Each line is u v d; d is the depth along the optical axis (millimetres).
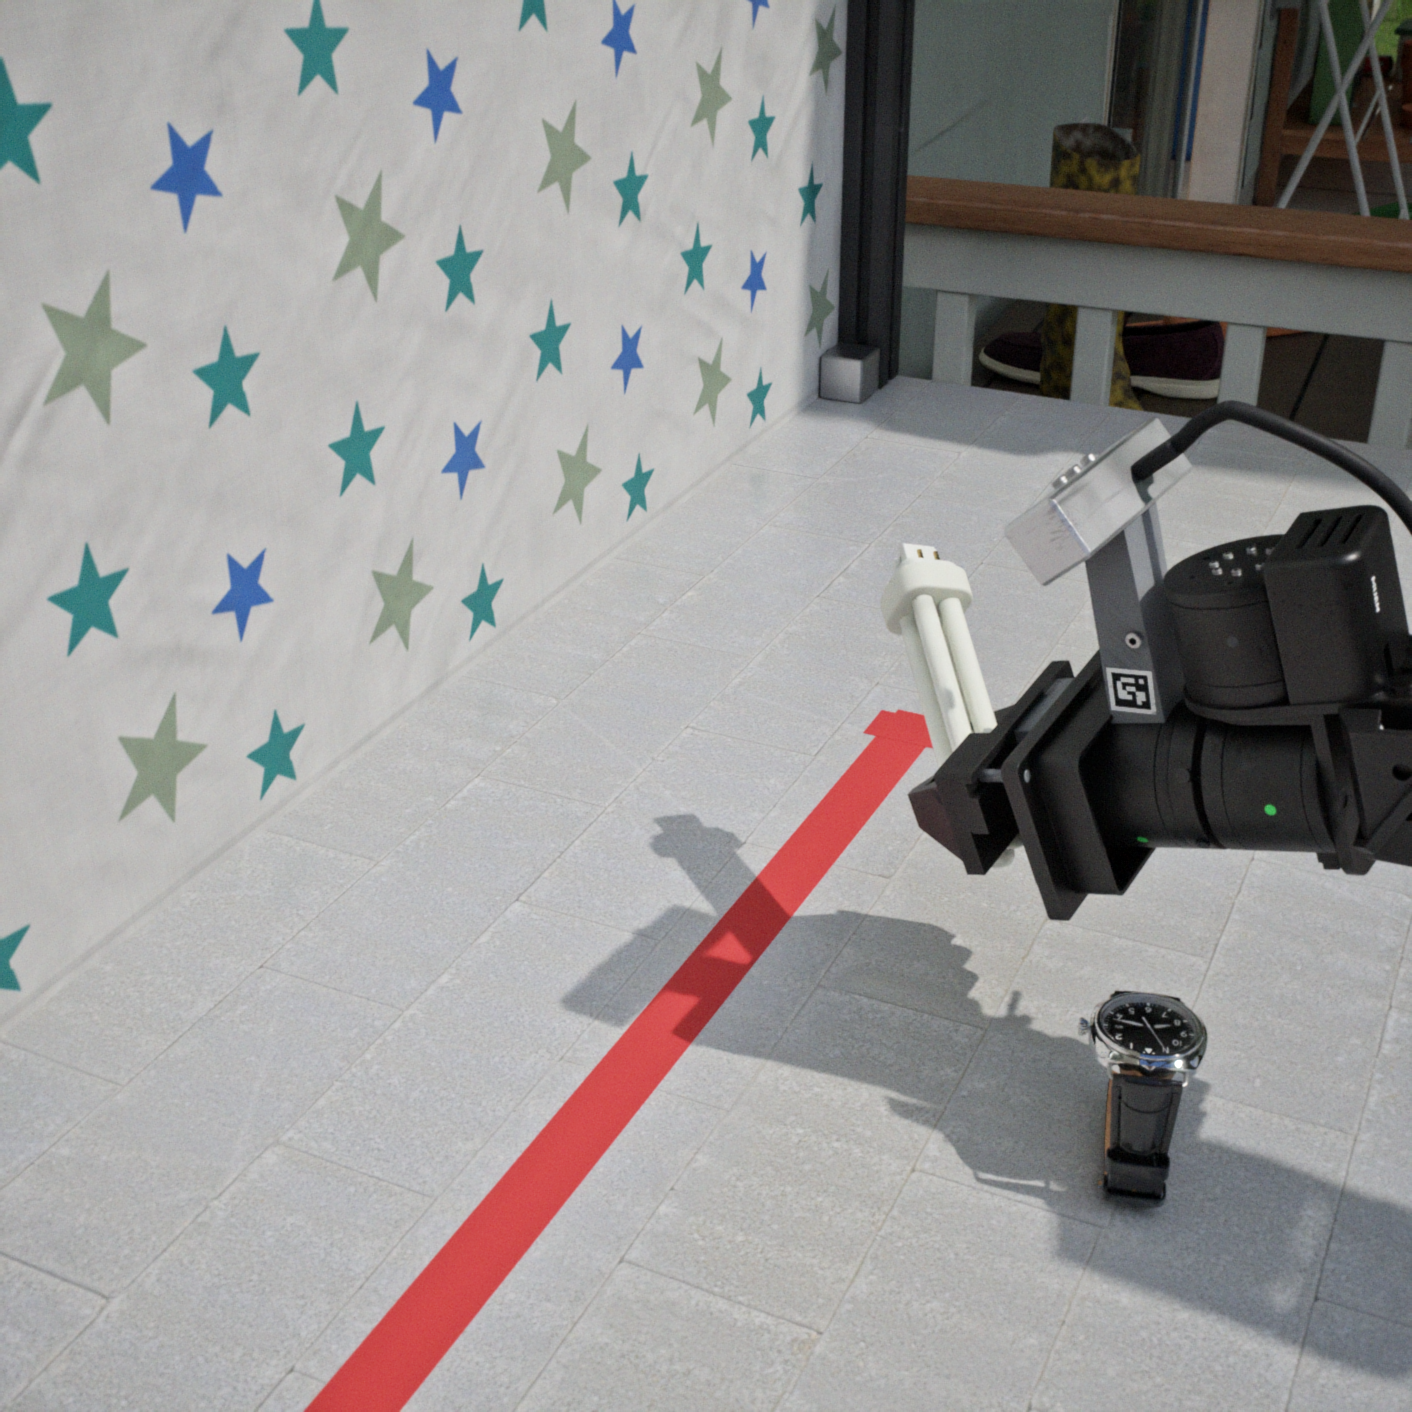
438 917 881
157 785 865
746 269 1340
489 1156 739
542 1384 640
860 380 1491
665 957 853
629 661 1110
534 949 859
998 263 1726
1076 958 852
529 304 1078
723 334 1327
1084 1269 686
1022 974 841
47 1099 769
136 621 829
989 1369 645
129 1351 653
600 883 906
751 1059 790
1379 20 3172
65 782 809
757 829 948
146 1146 745
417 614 1037
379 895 898
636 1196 719
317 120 872
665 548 1254
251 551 893
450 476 1039
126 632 825
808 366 1484
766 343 1399
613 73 1111
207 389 841
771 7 1289
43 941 817
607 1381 641
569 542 1181
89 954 846
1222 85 4862
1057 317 2073
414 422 996
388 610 1010
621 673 1097
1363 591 623
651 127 1168
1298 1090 772
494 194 1021
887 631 1144
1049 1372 644
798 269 1426
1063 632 1142
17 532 754
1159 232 1635
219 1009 821
